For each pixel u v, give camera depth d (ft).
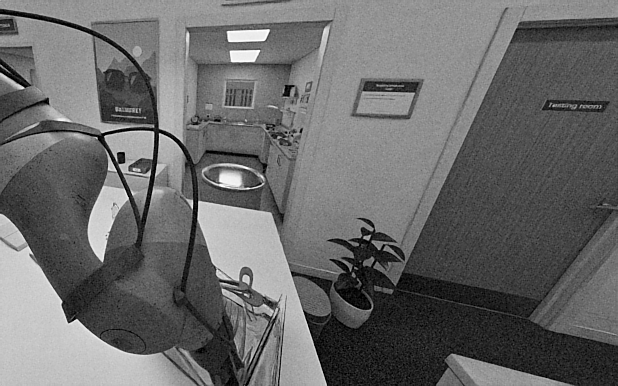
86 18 5.303
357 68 4.111
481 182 4.253
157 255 0.618
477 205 4.385
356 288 4.712
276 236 3.127
